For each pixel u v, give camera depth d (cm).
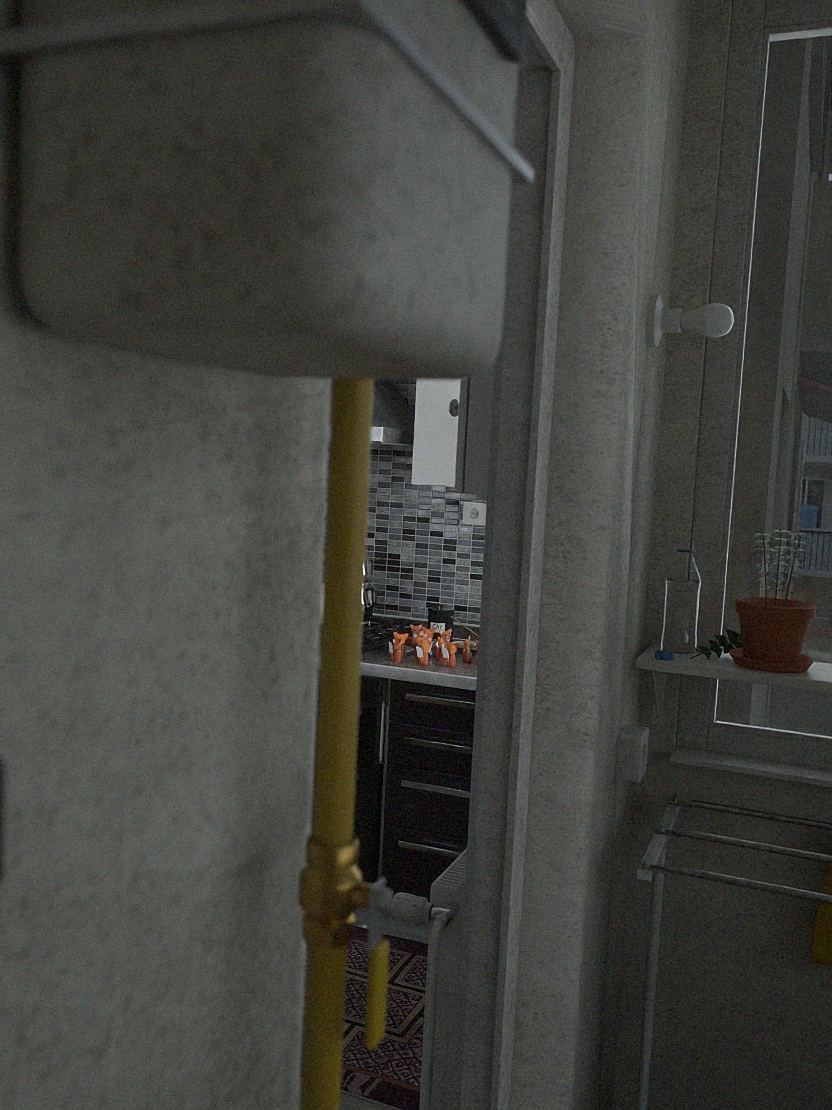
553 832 160.1
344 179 32.4
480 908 159.1
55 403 41.2
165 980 51.9
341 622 55.5
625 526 167.4
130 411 45.6
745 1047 195.1
